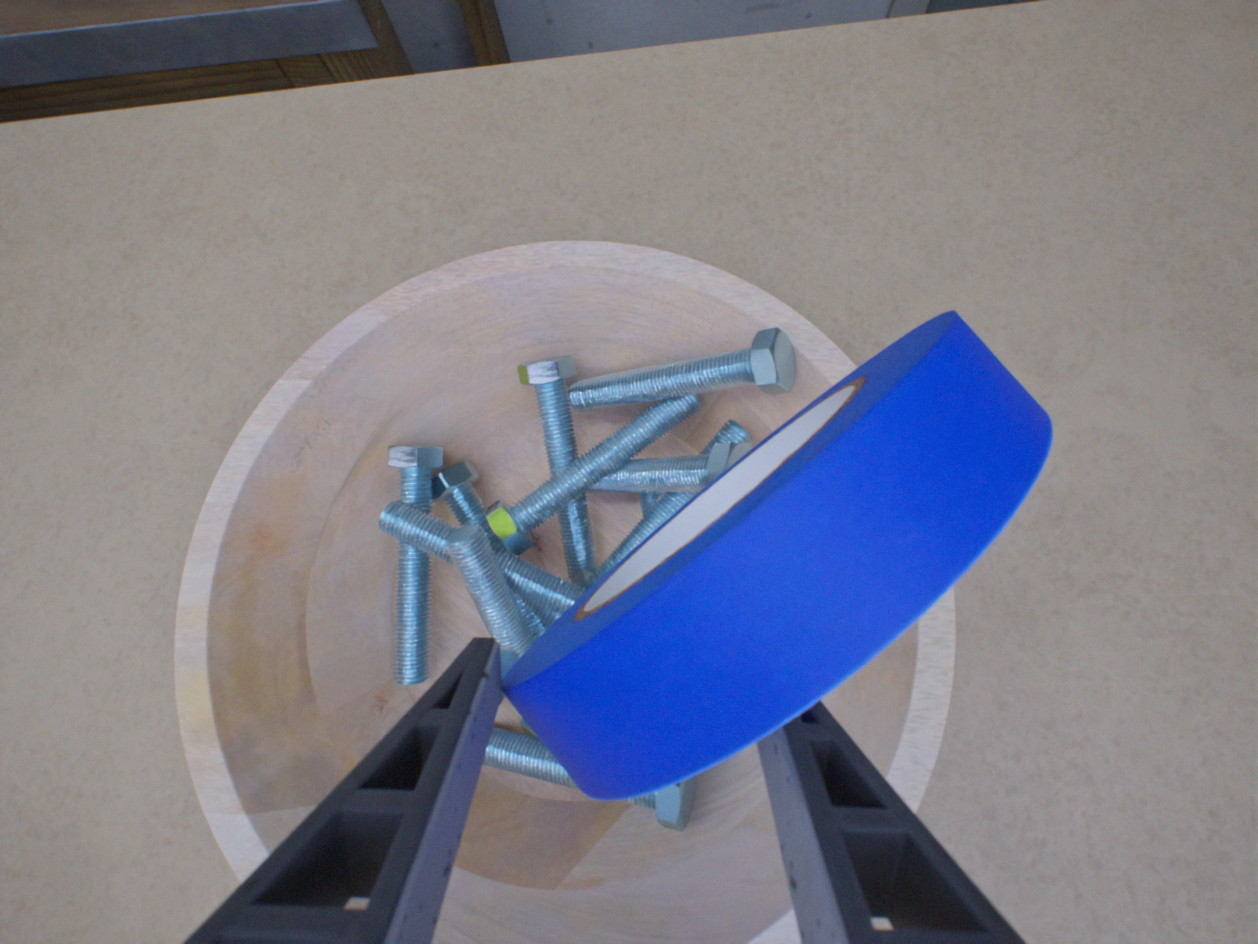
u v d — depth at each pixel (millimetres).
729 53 438
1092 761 308
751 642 85
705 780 273
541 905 240
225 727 241
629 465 297
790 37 438
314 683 273
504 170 423
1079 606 327
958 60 424
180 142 447
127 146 449
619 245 284
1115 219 385
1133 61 415
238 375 394
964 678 322
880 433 88
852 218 397
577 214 410
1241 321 363
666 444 333
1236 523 334
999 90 416
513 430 336
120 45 476
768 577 84
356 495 301
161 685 346
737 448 257
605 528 334
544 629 305
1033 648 323
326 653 282
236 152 441
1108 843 298
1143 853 297
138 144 448
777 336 252
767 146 415
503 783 290
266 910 69
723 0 1125
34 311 416
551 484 290
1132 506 339
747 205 404
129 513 374
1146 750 308
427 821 81
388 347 288
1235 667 315
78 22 462
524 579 274
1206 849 295
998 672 321
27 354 408
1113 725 312
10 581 367
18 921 319
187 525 370
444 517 335
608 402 303
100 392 397
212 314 407
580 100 435
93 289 418
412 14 1115
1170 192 388
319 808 82
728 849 241
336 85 452
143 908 317
